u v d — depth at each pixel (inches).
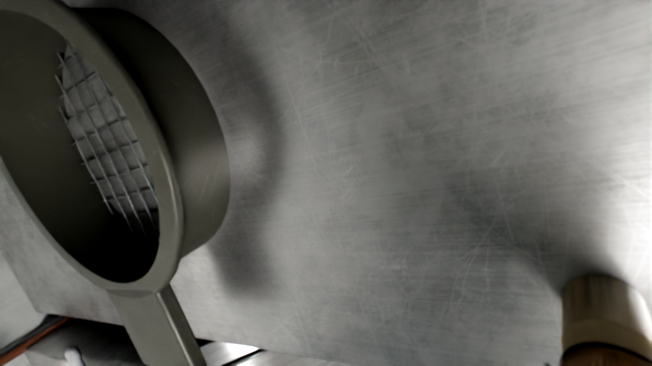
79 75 13.17
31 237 21.33
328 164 9.15
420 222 8.44
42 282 23.17
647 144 5.95
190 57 10.20
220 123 10.54
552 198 6.89
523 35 6.21
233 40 9.26
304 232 10.42
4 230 23.06
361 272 9.88
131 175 13.42
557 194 6.82
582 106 6.16
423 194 8.15
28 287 24.84
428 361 9.81
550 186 6.83
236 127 10.28
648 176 6.09
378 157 8.38
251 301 12.90
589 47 5.86
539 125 6.57
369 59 7.67
